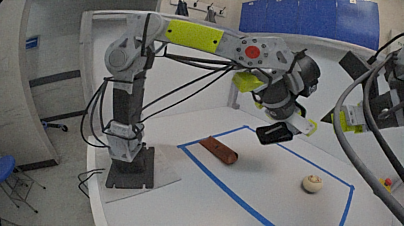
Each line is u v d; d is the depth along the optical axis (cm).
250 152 49.9
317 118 53.8
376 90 10.2
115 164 29.8
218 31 16.0
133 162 30.7
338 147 46.7
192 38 16.7
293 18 70.2
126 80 20.6
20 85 43.5
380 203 18.4
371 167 32.5
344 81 39.6
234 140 56.8
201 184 34.7
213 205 28.7
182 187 33.1
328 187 32.3
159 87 62.1
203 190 32.9
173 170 37.4
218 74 78.1
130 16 14.1
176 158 43.5
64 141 124.1
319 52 44.2
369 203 20.9
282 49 15.9
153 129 58.3
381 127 9.7
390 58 6.1
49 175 73.9
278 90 20.2
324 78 46.6
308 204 27.5
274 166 43.1
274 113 25.5
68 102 169.8
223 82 83.5
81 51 31.8
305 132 22.0
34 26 63.3
